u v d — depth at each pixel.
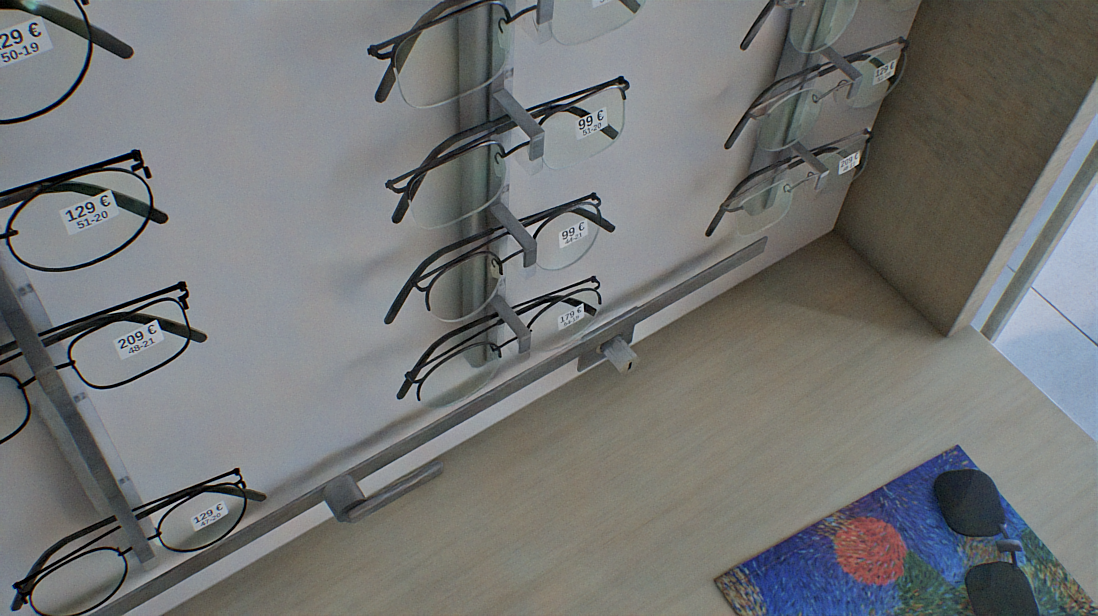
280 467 0.723
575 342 0.800
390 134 0.563
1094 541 0.829
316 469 0.751
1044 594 0.803
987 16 0.748
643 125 0.691
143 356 0.571
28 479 0.586
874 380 0.900
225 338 0.599
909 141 0.859
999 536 0.827
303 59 0.496
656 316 0.895
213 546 0.702
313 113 0.522
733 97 0.730
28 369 0.504
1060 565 0.816
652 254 0.817
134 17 0.432
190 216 0.522
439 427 0.764
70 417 0.534
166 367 0.588
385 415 0.755
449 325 0.722
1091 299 2.028
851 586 0.800
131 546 0.587
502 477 0.838
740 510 0.831
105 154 0.469
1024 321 1.995
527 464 0.845
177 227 0.522
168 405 0.611
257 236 0.558
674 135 0.720
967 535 0.824
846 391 0.893
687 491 0.838
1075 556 0.822
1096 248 2.096
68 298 0.513
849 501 0.839
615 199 0.733
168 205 0.509
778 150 0.778
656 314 0.892
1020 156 0.777
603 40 0.610
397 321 0.684
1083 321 2.000
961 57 0.781
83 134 0.456
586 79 0.625
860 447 0.865
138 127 0.469
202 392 0.620
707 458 0.854
